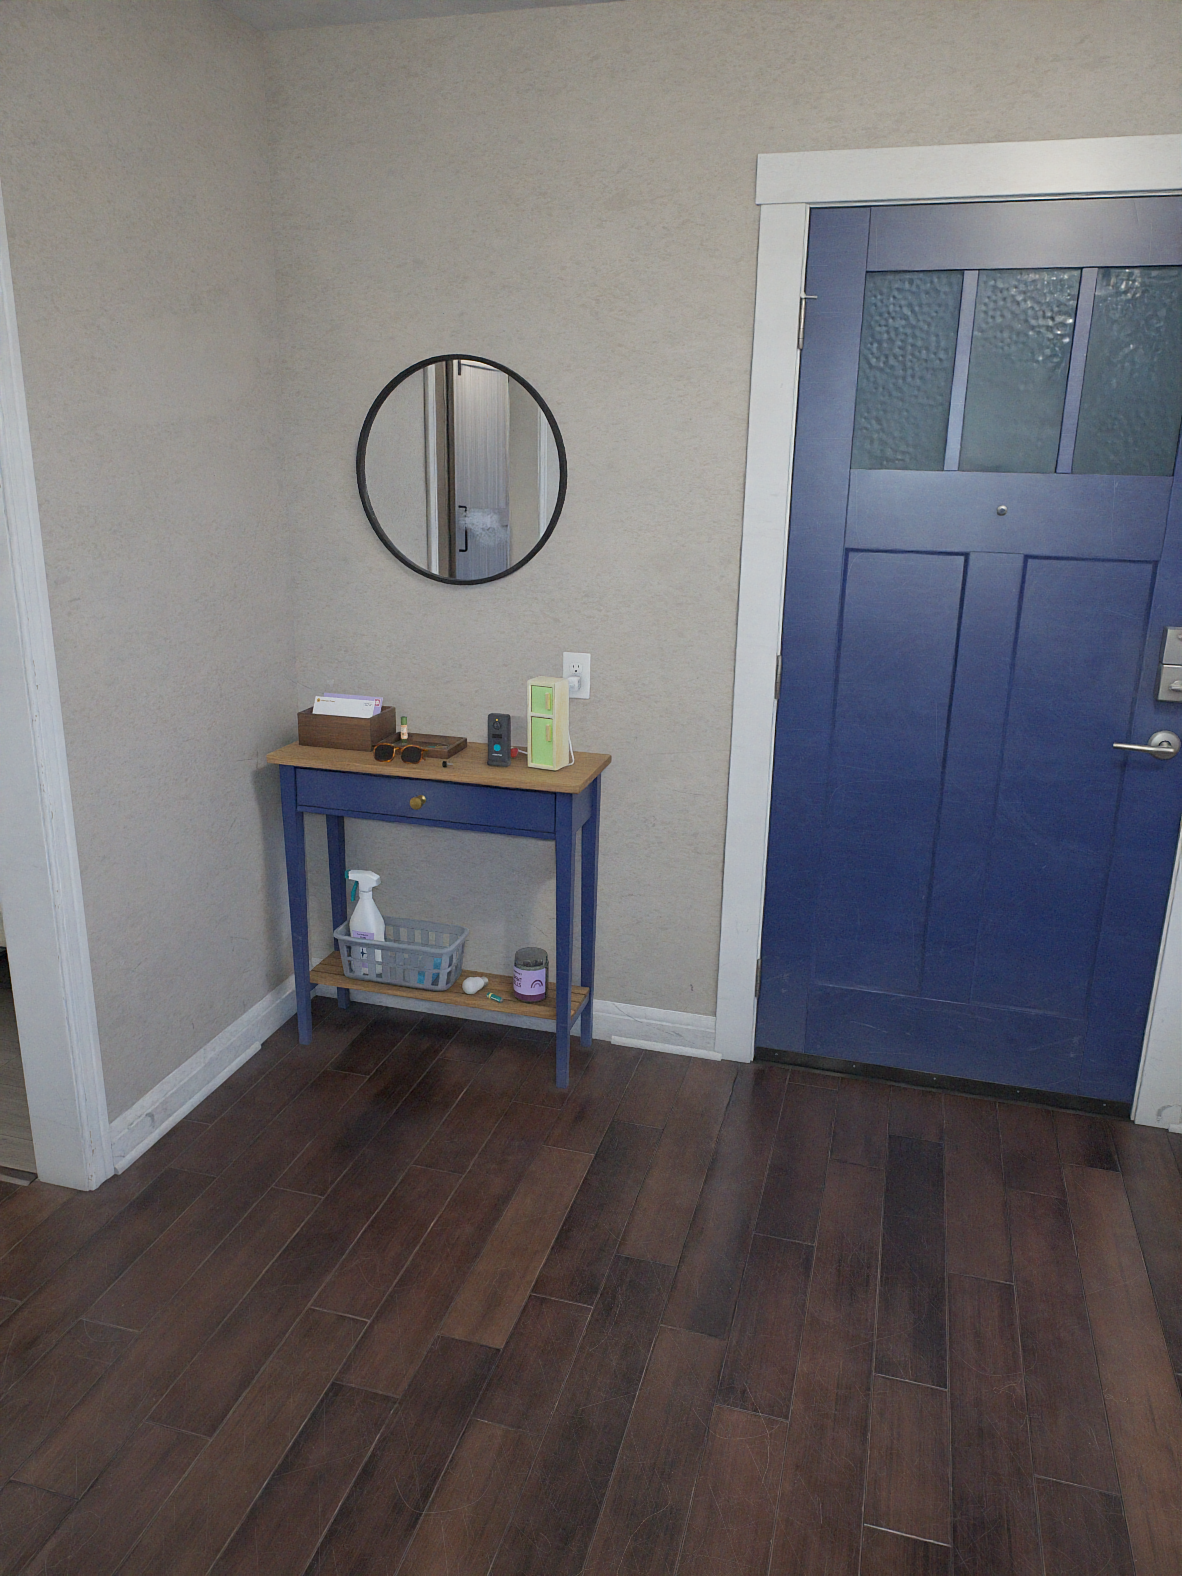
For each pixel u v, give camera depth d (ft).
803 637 8.864
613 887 9.878
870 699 8.887
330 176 8.907
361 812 9.297
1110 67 7.361
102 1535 5.562
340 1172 8.343
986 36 7.498
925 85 7.665
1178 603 8.086
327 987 10.930
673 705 9.295
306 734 9.547
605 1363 6.656
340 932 9.996
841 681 8.911
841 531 8.577
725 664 9.088
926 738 8.850
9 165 6.553
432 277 8.901
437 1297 7.145
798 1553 5.535
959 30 7.530
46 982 7.657
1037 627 8.416
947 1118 9.155
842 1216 7.966
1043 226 7.698
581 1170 8.417
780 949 9.610
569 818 8.784
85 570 7.465
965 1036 9.373
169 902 8.681
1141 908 8.716
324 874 10.651
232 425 8.878
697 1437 6.172
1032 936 9.037
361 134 8.758
